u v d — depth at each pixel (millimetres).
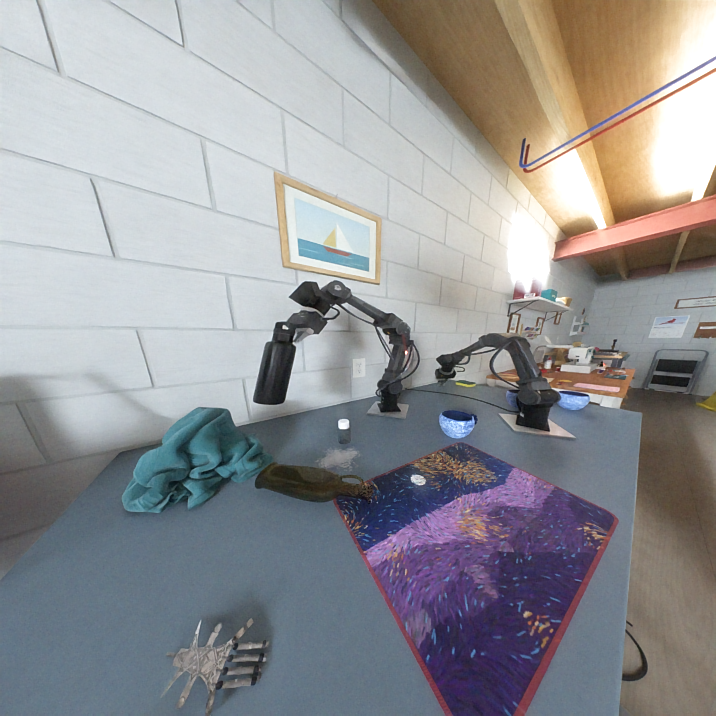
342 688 156
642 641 562
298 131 573
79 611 203
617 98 870
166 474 343
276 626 191
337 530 286
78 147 380
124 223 430
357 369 861
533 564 239
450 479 384
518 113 924
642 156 1152
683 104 895
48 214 377
